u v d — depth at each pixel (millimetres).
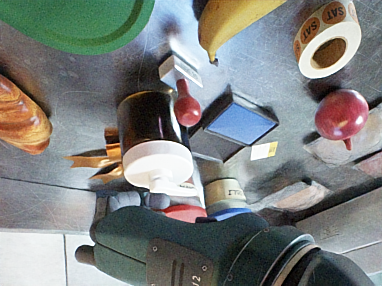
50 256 497
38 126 334
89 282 531
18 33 280
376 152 684
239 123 442
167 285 160
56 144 418
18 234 474
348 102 398
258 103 428
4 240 459
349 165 726
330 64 348
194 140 478
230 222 151
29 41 285
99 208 197
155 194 237
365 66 400
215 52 306
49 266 491
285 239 130
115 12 186
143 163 344
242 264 130
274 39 327
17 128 326
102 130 411
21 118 321
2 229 447
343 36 312
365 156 694
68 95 341
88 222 546
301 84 408
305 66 340
